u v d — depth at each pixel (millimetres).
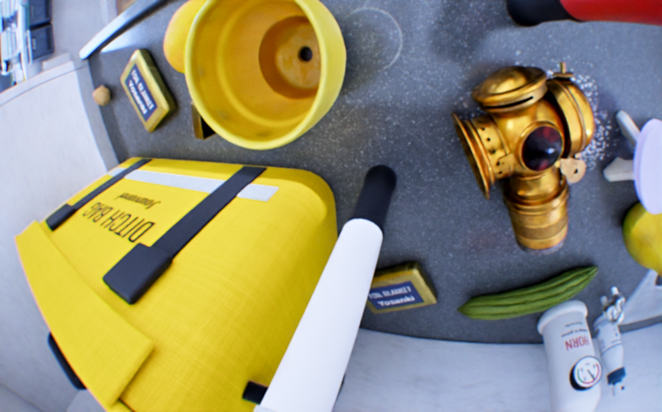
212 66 158
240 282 151
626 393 142
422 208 254
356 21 182
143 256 149
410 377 323
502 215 229
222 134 159
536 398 235
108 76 294
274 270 172
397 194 255
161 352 100
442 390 295
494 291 283
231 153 293
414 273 279
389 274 297
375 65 197
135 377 84
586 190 183
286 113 183
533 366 283
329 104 145
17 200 194
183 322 118
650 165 101
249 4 134
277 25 176
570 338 213
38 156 233
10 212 179
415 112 208
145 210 216
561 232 164
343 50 135
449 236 262
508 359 309
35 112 214
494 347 335
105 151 370
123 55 265
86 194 258
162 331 110
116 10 1168
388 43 185
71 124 291
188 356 105
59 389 187
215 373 109
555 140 126
